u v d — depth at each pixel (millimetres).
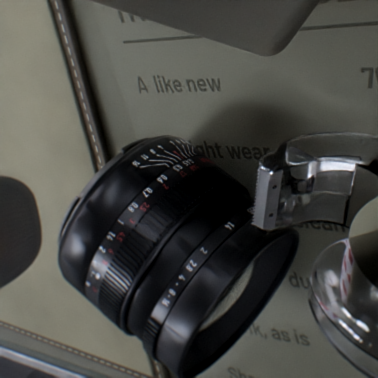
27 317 481
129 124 375
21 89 402
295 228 338
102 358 452
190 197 305
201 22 223
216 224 301
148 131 369
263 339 375
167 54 344
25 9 377
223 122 340
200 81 339
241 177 345
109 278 302
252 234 300
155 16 223
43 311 467
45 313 467
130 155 313
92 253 303
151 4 220
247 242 297
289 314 359
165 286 294
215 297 287
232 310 343
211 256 293
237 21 222
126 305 300
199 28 225
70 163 400
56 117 393
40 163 415
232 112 335
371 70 288
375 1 278
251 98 326
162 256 296
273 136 327
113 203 303
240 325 344
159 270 295
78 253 307
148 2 220
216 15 221
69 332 459
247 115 331
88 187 316
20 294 475
